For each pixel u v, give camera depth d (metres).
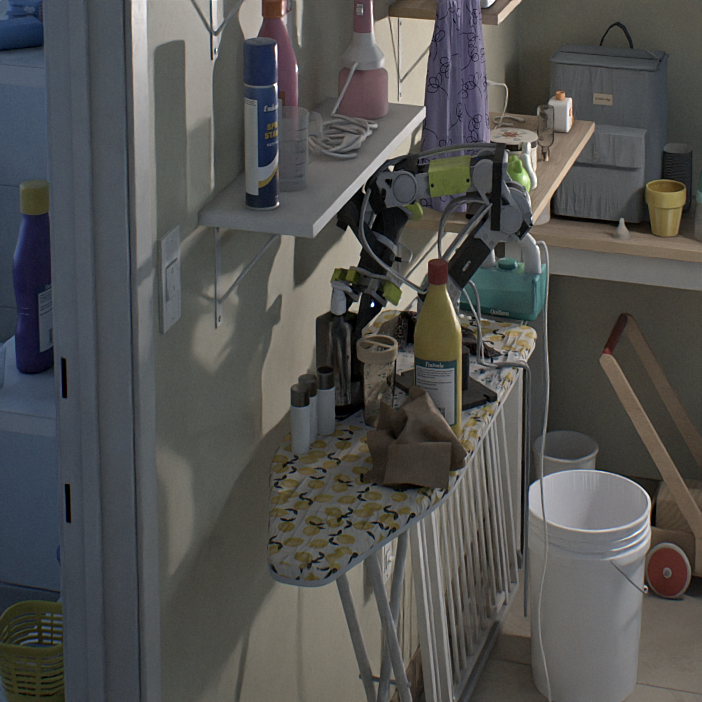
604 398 5.605
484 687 4.856
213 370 3.392
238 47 3.421
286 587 3.828
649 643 5.044
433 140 3.928
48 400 3.358
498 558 5.123
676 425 5.560
